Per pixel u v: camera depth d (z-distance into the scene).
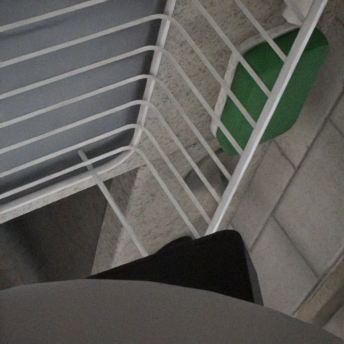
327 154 0.626
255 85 0.513
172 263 0.063
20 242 0.957
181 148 0.443
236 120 0.550
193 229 0.470
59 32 0.398
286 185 0.695
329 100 0.599
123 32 0.429
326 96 0.601
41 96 0.435
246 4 0.481
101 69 0.446
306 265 0.715
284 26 0.525
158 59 0.428
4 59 0.391
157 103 0.520
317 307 0.746
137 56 0.456
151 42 0.449
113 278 0.065
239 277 0.058
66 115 0.465
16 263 0.956
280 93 0.341
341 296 0.703
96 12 0.402
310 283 0.720
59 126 0.471
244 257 0.060
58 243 0.855
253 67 0.507
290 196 0.695
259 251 0.781
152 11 0.428
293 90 0.553
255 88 0.516
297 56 0.321
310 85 0.562
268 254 0.768
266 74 0.507
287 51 0.513
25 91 0.423
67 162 0.510
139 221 0.672
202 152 0.627
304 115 0.634
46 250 0.907
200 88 0.536
